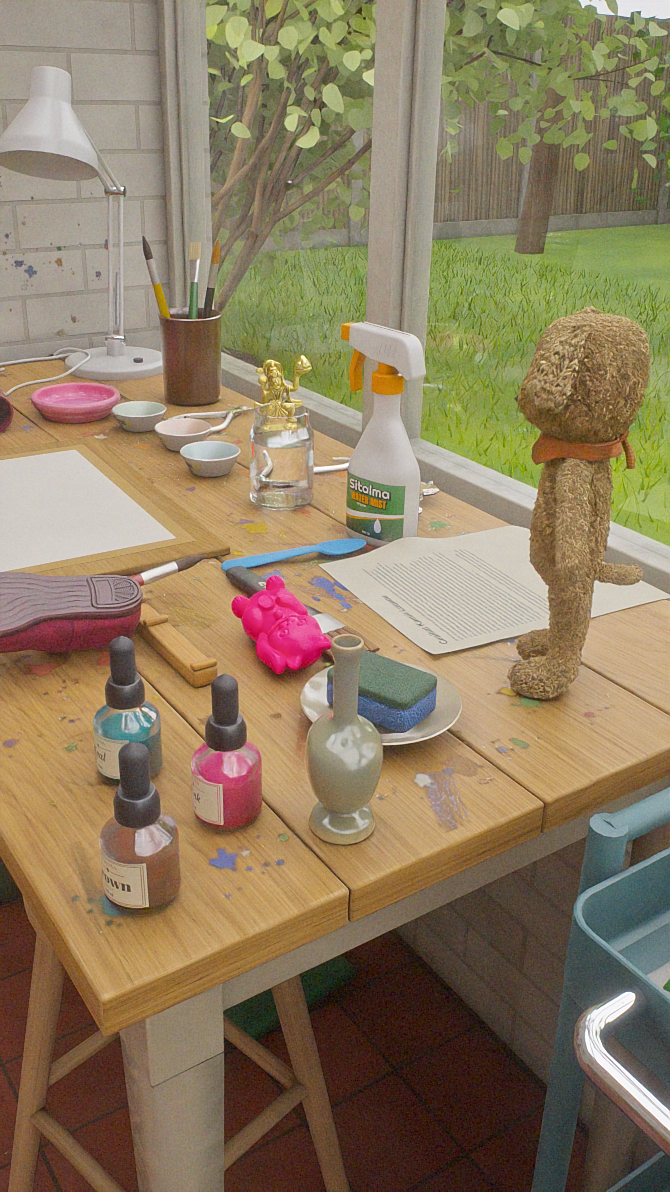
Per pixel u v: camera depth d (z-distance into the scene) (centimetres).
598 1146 119.9
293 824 70.9
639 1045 54.0
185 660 87.1
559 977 138.9
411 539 111.7
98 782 74.4
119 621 88.5
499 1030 153.8
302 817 71.5
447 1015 157.6
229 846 68.6
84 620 87.5
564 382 72.7
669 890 63.1
